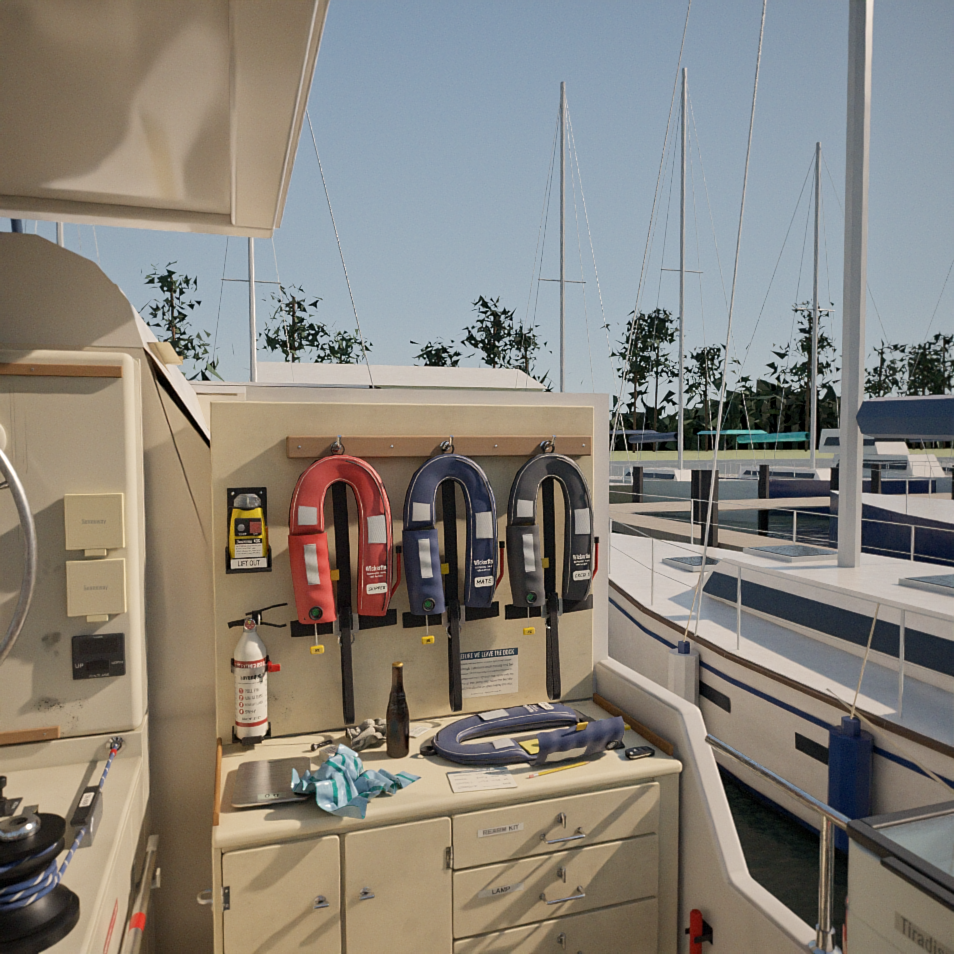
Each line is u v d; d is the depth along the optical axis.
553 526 2.139
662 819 1.820
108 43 1.067
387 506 1.956
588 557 2.131
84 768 1.652
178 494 1.947
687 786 1.833
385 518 1.945
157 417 1.923
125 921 1.425
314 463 1.896
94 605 1.659
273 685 1.967
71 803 1.491
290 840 1.541
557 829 1.713
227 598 1.921
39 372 1.615
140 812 1.670
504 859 1.675
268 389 1.948
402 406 2.041
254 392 1.938
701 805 1.779
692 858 1.818
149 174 1.584
